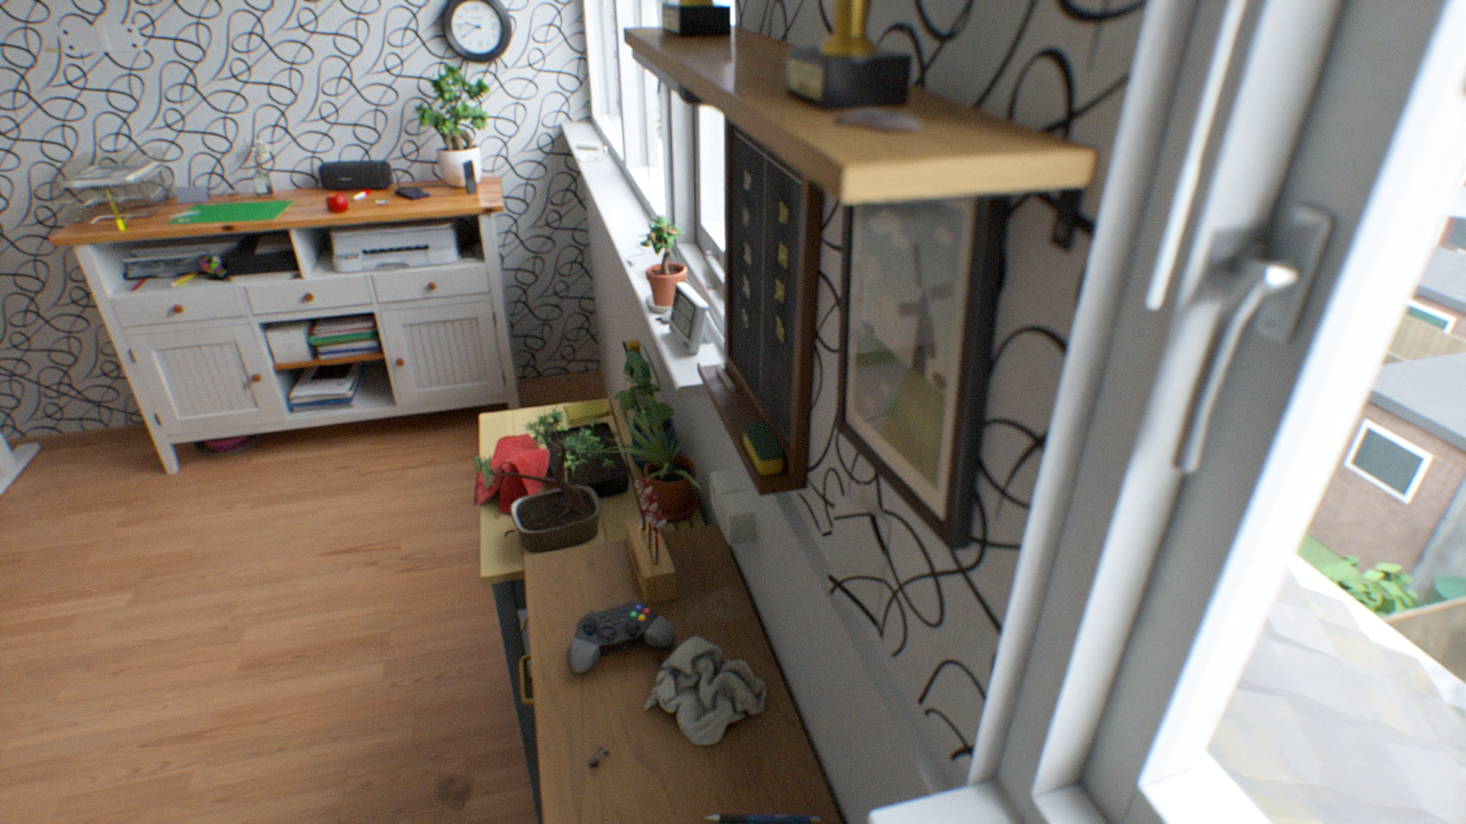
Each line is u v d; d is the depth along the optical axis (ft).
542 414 6.521
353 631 8.035
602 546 4.810
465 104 9.936
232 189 10.282
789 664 3.928
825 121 1.727
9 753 6.798
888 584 2.769
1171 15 1.376
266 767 6.709
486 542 5.144
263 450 10.854
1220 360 1.467
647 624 4.100
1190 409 1.534
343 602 8.384
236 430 10.323
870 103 1.844
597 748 3.613
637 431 5.742
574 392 12.261
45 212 9.862
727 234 4.015
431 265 10.065
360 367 11.099
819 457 3.296
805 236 2.928
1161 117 1.468
